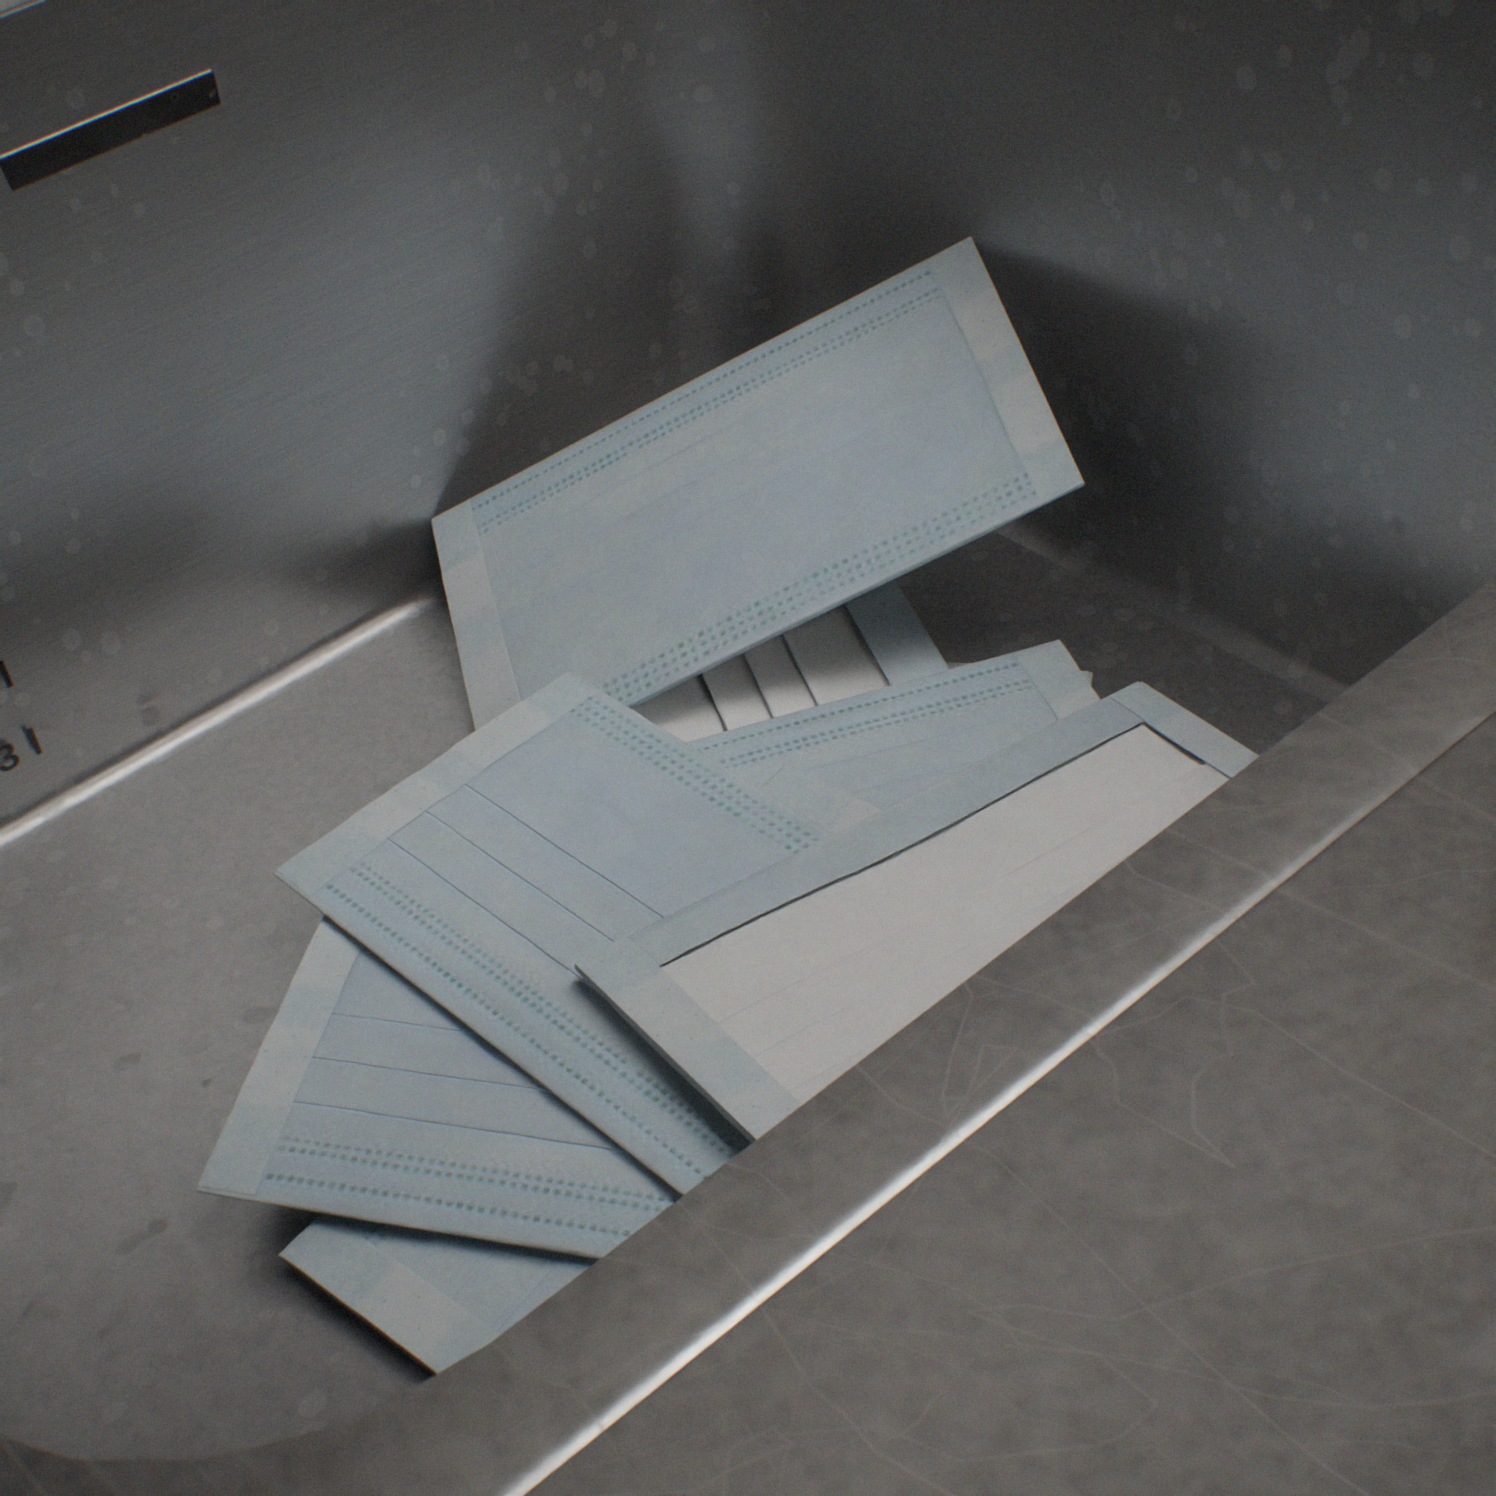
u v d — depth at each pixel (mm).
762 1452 204
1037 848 524
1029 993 242
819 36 616
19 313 536
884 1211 223
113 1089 522
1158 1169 224
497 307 630
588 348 659
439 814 541
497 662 607
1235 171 526
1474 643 278
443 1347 450
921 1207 223
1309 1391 203
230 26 540
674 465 612
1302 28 492
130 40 525
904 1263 218
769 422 604
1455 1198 217
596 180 634
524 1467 205
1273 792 262
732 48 630
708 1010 480
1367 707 271
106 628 590
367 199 587
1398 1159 222
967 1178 225
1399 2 470
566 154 624
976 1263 218
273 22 548
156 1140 508
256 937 556
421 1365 455
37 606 573
